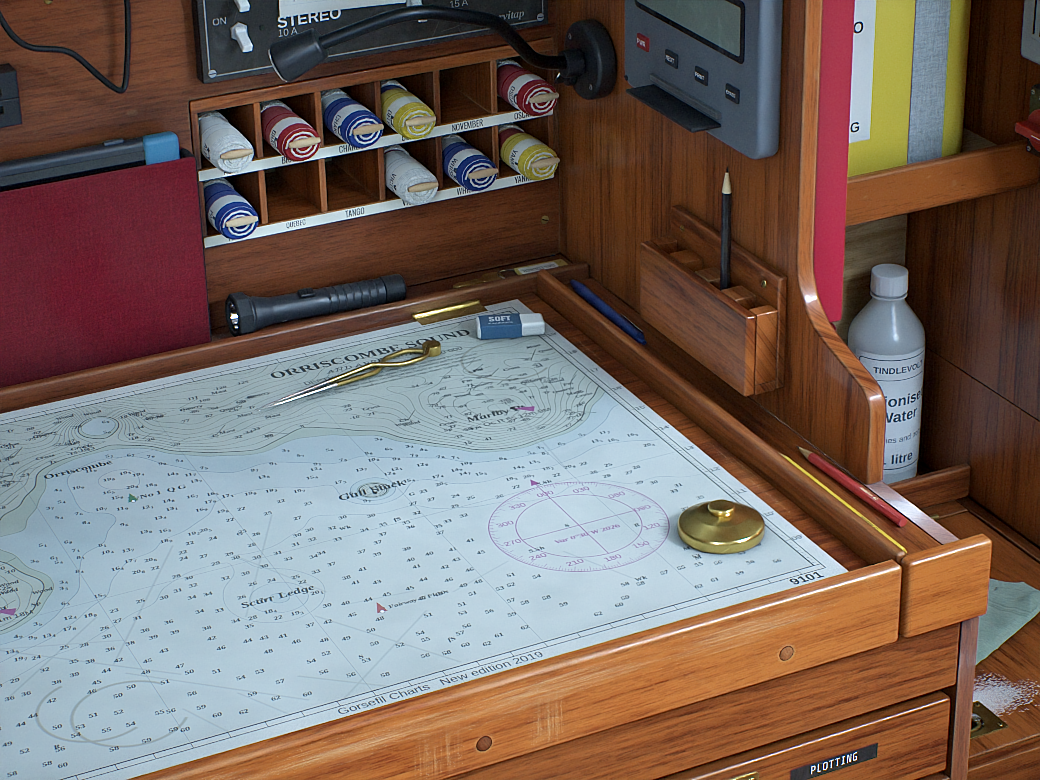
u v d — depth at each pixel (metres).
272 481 1.743
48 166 1.837
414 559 1.641
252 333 1.938
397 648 1.542
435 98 1.987
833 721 1.628
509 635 1.553
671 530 1.669
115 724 1.472
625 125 1.940
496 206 2.056
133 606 1.594
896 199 2.332
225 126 1.920
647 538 1.660
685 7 1.764
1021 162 2.384
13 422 1.835
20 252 1.845
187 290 1.921
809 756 1.631
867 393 1.696
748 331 1.760
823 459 1.744
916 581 1.595
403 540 1.664
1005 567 2.508
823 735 1.633
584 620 1.567
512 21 1.976
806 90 1.685
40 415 1.845
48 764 1.436
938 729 1.677
